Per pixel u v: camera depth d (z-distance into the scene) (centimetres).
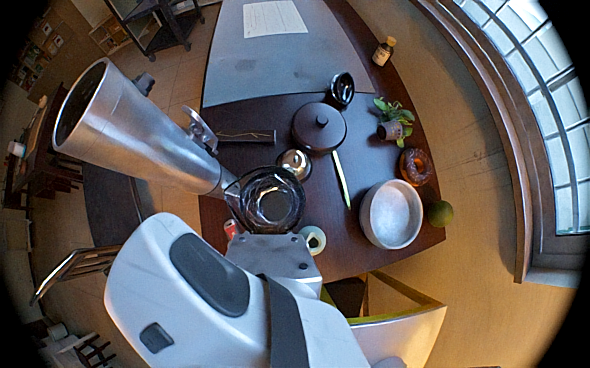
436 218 32.4
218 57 42.8
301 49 44.5
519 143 15.7
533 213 12.9
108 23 92.1
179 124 117.7
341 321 5.9
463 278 28.8
